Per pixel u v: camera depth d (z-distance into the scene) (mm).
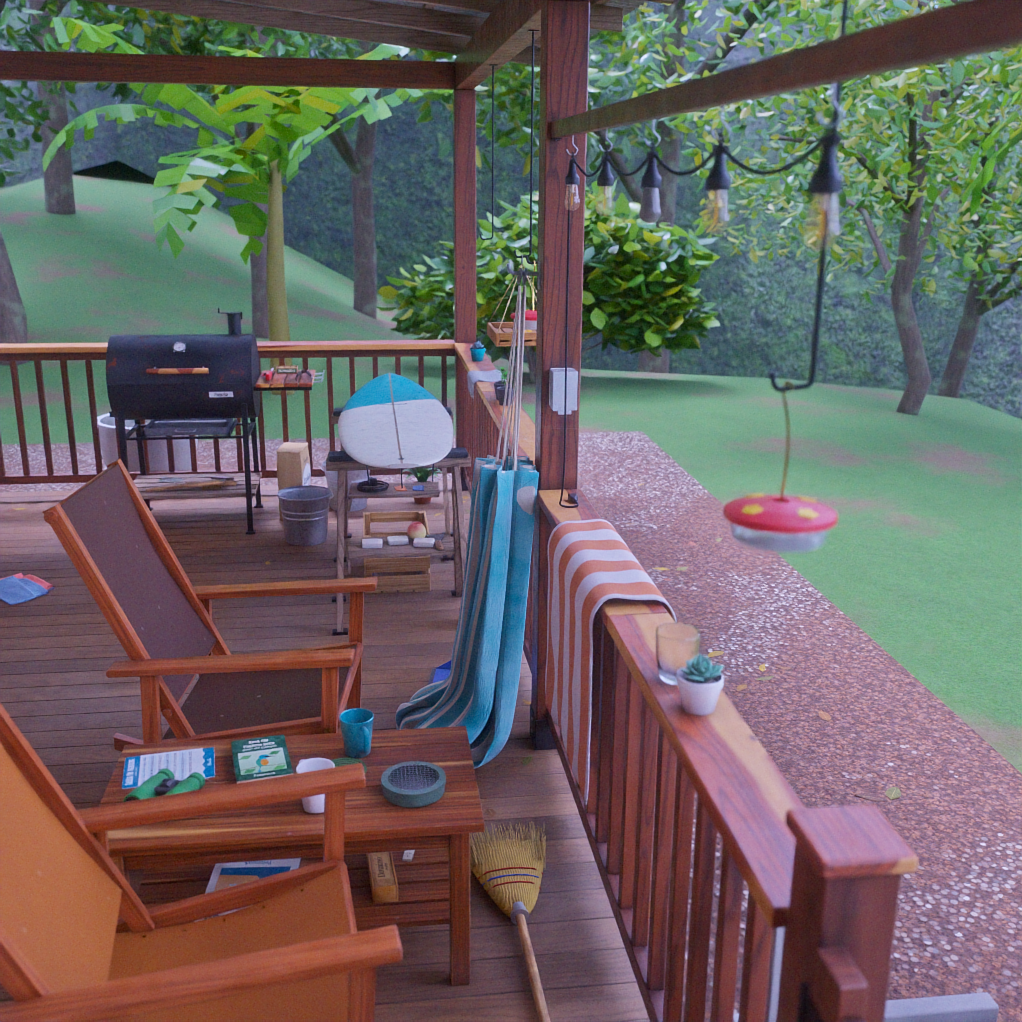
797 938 1434
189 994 1700
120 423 5710
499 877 2935
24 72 5815
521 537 3422
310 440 6591
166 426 5945
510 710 3518
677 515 6295
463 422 6636
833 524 1465
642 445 7951
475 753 3539
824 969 1324
